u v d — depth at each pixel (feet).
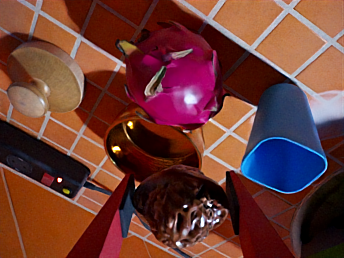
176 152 1.532
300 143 0.893
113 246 0.416
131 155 1.545
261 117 1.036
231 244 1.978
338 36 0.999
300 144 0.891
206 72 0.962
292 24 1.007
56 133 1.665
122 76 1.309
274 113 0.994
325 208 1.565
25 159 1.649
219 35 1.090
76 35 1.234
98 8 1.133
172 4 1.058
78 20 1.185
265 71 1.138
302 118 0.993
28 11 1.211
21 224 1.879
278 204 1.612
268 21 1.019
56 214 2.006
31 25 1.253
